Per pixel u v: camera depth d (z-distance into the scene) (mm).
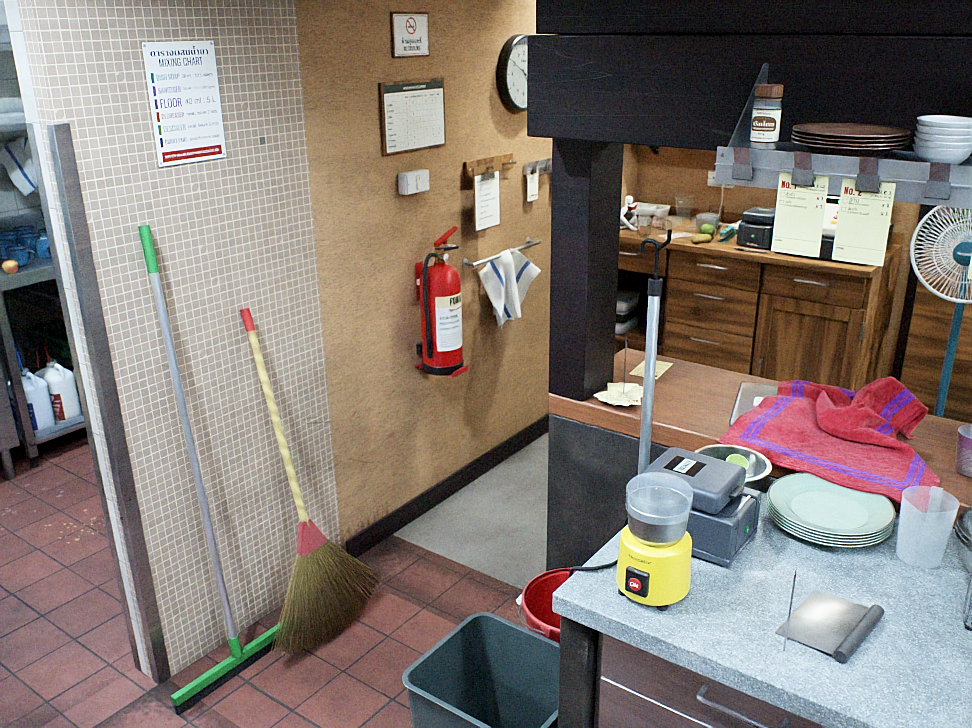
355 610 2779
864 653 1312
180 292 2320
